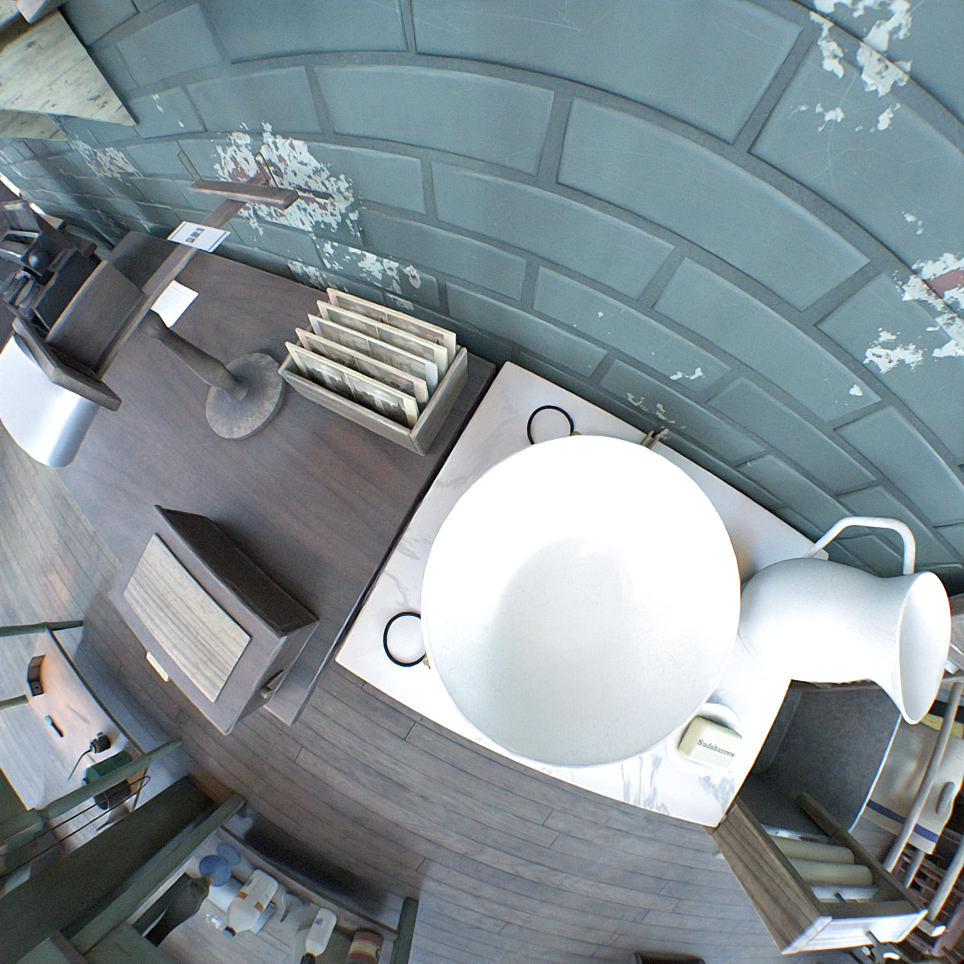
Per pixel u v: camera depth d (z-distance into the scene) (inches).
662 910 29.26
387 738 37.78
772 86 3.22
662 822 33.76
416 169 9.33
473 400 16.56
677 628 12.29
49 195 24.01
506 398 16.56
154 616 10.39
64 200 23.93
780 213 5.22
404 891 31.63
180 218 18.88
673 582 12.98
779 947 5.33
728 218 6.14
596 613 13.96
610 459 12.73
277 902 25.11
